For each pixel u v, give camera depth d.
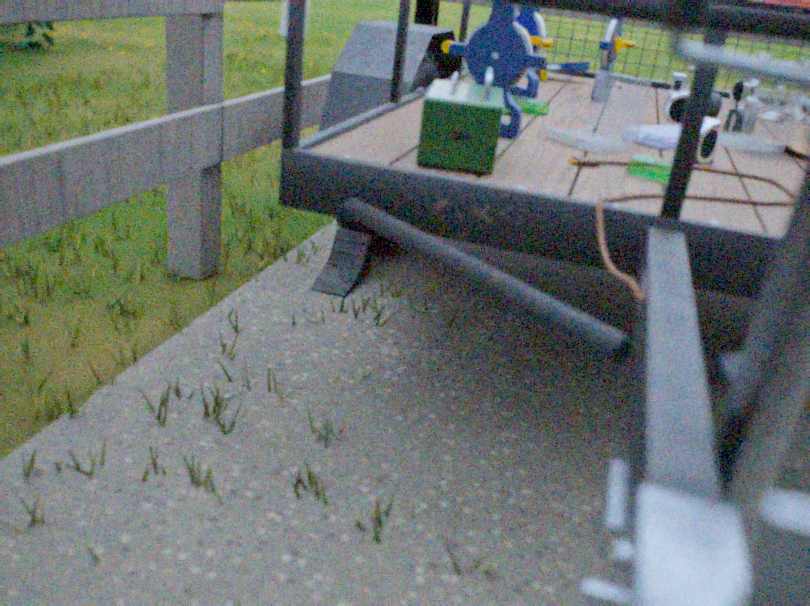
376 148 1.378
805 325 0.558
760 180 1.489
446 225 1.218
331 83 1.972
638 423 0.679
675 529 0.485
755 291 1.122
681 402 0.649
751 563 0.297
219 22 1.815
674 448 0.581
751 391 0.593
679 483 0.540
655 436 0.594
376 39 2.026
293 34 1.178
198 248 1.967
